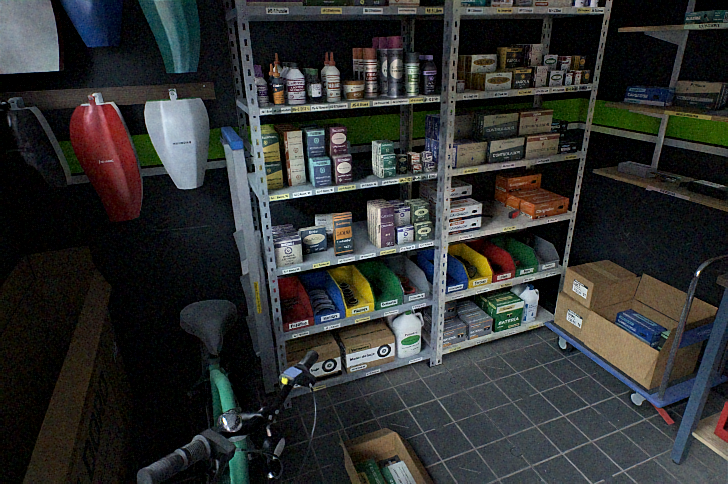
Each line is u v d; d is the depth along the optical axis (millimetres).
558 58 2277
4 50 1517
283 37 2007
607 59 2544
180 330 2325
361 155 2346
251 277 1936
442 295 2356
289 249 1968
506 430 2093
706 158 2143
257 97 1713
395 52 1831
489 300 2644
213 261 2258
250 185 2184
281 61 2040
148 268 2152
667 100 2088
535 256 2592
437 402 2267
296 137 1859
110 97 1831
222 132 1978
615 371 2226
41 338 1911
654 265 2485
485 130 2196
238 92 2020
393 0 1752
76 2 1534
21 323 1743
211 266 2263
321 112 2189
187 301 2283
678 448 1877
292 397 2325
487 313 2678
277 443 974
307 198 2321
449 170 2096
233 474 1009
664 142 2319
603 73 2583
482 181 2690
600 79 2607
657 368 2061
